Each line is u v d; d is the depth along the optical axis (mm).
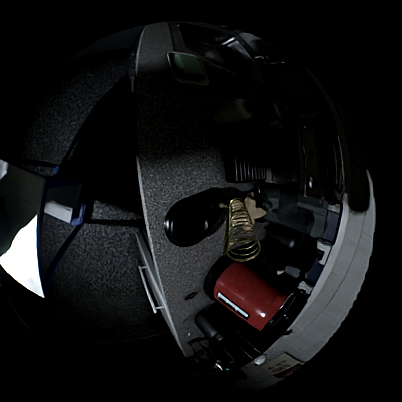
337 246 256
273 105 300
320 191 127
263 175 323
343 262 225
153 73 175
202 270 341
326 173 111
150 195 247
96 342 1232
